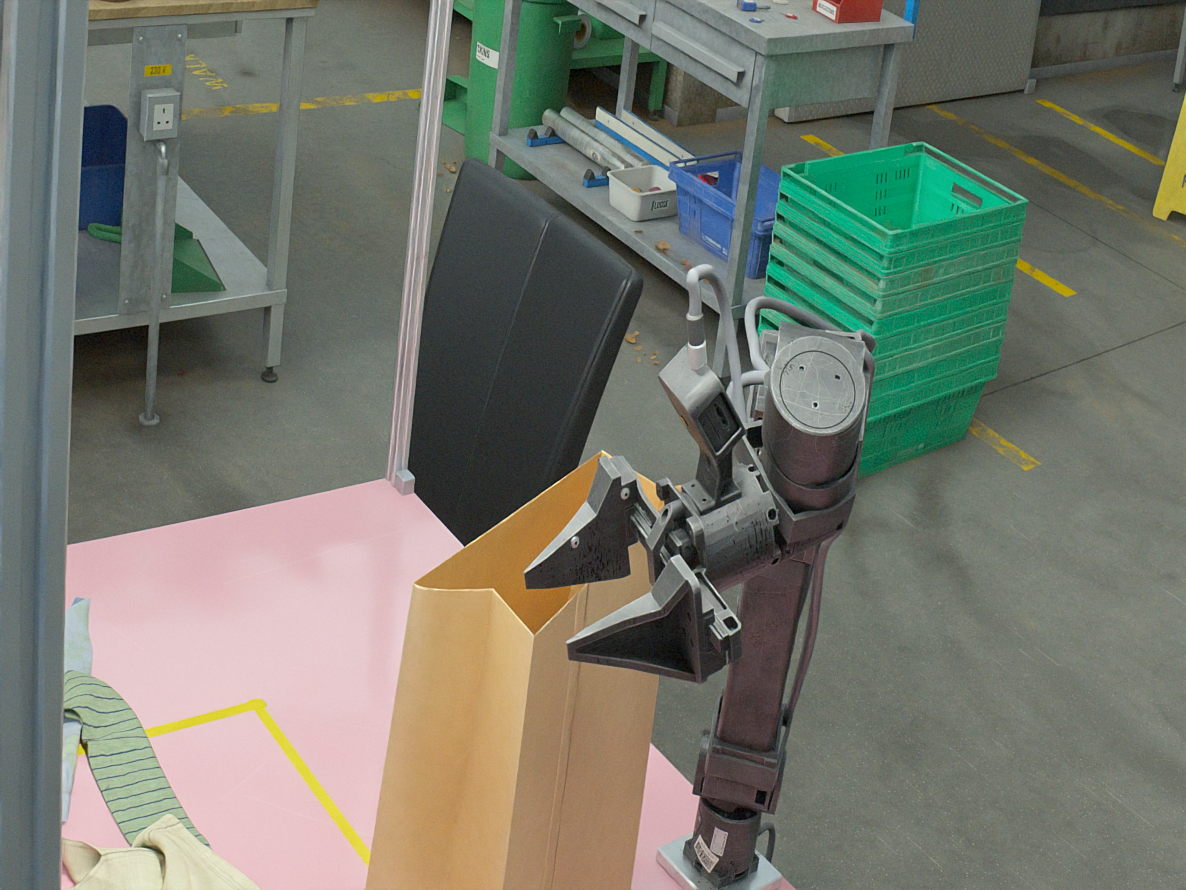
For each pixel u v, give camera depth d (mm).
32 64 403
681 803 1653
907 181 4802
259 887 1463
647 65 6727
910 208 4821
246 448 4098
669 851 1567
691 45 4747
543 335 2765
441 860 1269
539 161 5422
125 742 1590
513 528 1331
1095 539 4265
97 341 4426
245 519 1984
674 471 4321
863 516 4244
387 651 1807
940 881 3055
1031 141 7113
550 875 1293
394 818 1260
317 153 5807
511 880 1229
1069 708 3592
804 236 4442
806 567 1392
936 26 7235
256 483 3970
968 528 4250
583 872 1354
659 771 1694
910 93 7227
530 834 1243
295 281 4936
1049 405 4931
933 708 3553
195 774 1581
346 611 1859
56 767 448
